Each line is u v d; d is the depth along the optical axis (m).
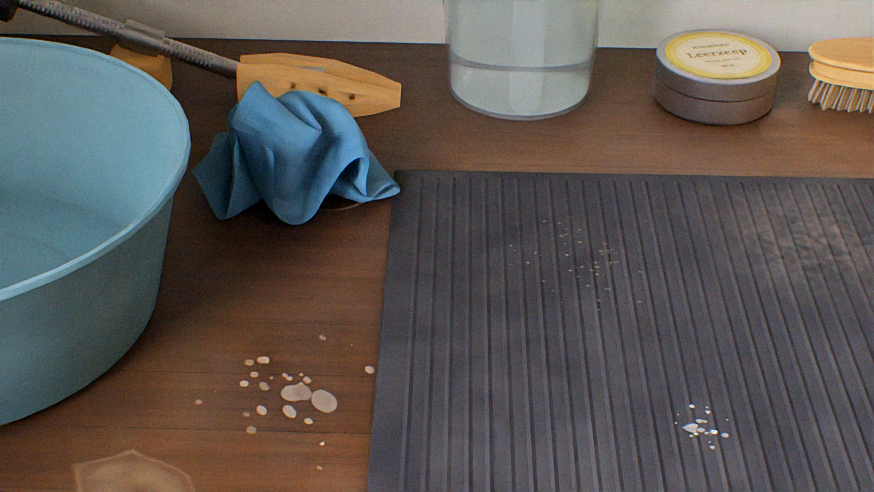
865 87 0.921
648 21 1.009
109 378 0.692
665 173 0.867
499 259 0.778
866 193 0.842
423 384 0.686
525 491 0.624
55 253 0.776
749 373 0.696
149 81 0.756
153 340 0.718
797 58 1.005
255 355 0.709
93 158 0.798
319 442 0.655
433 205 0.824
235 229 0.807
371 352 0.713
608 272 0.768
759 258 0.782
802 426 0.663
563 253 0.784
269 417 0.669
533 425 0.661
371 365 0.704
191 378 0.693
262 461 0.644
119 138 0.780
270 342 0.718
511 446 0.648
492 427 0.659
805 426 0.663
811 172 0.870
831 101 0.937
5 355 0.623
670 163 0.877
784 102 0.948
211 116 0.920
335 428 0.663
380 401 0.674
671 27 1.012
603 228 0.805
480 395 0.679
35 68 0.793
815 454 0.647
